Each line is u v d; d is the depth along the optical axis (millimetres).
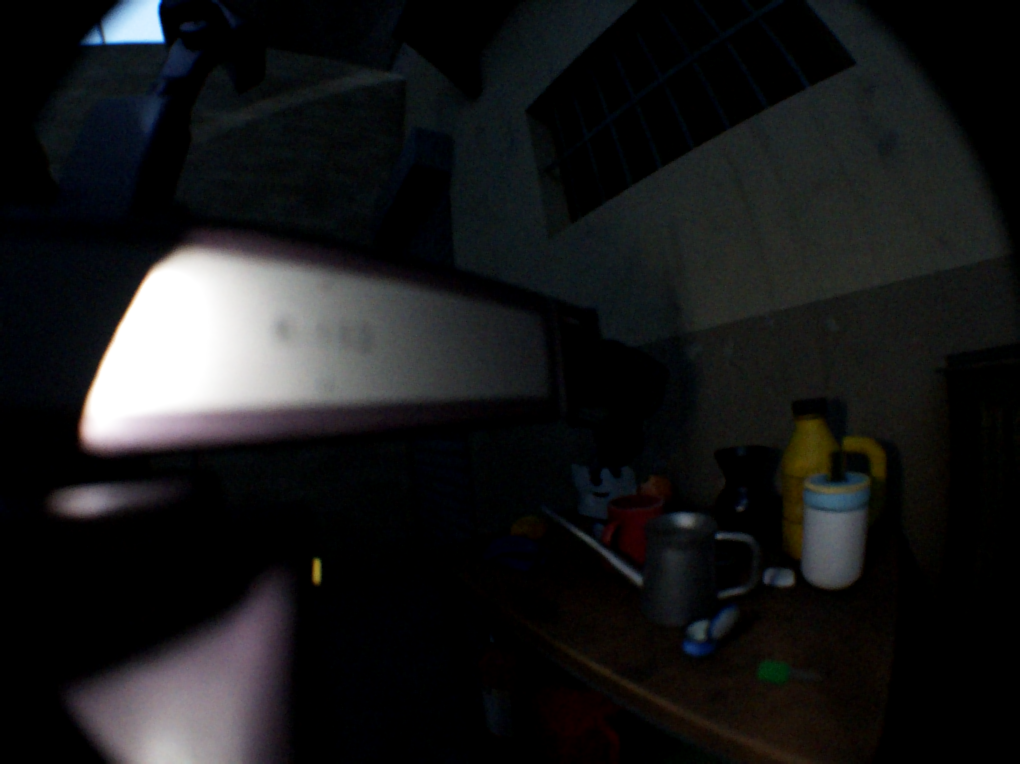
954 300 247
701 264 624
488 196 1319
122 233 80
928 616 242
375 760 659
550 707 516
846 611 204
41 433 58
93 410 73
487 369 204
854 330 390
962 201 206
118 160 176
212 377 104
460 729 808
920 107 213
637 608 328
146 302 87
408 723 829
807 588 266
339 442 172
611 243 822
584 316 380
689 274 651
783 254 480
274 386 121
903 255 305
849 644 165
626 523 411
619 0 644
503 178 1221
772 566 336
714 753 151
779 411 509
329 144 2109
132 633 59
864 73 266
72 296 67
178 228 96
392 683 1036
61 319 64
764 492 435
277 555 160
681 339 680
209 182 1642
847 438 313
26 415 54
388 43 2471
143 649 59
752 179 502
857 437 304
